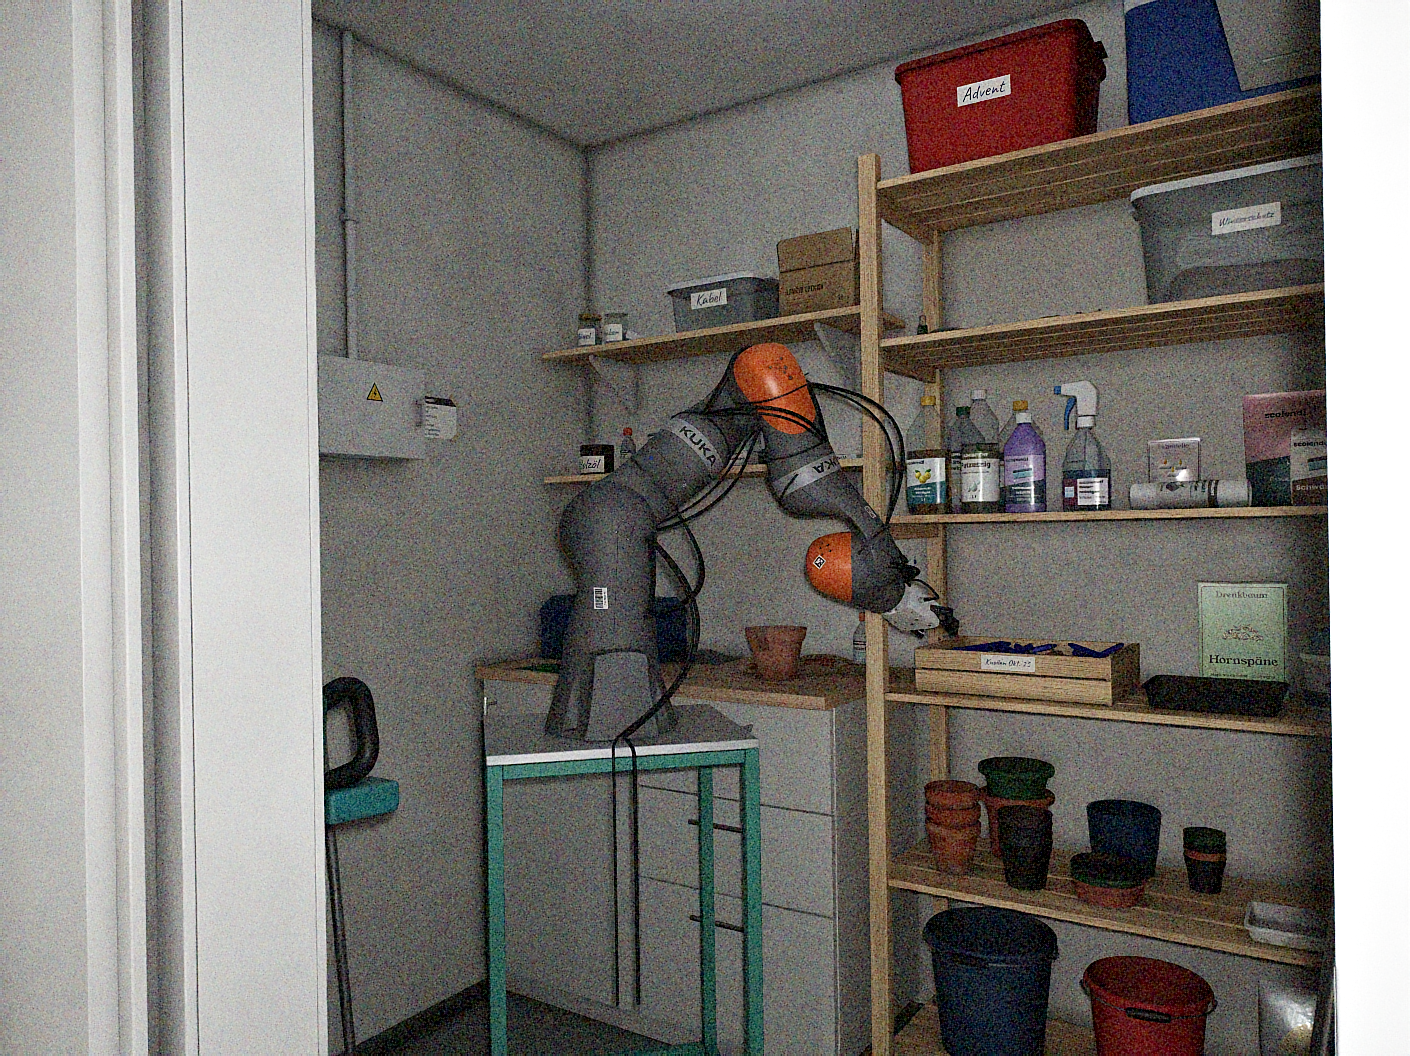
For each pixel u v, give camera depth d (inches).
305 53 38.93
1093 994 80.64
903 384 100.13
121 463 33.71
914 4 89.93
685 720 74.16
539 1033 98.80
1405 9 15.24
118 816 33.91
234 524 36.23
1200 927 73.32
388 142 97.62
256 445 36.99
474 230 106.94
